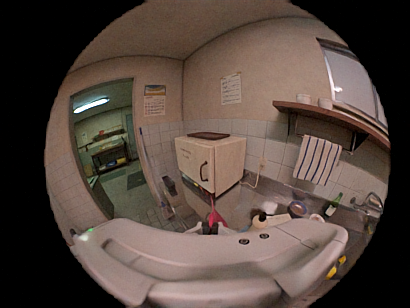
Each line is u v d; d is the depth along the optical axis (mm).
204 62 753
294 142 494
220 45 541
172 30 293
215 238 60
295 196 532
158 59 703
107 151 2000
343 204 234
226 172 610
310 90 306
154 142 1137
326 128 313
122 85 1002
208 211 520
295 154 507
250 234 63
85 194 393
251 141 720
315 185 427
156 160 1221
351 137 179
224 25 310
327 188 356
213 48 603
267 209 505
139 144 990
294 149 505
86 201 389
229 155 583
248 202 578
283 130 526
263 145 660
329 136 308
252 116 655
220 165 545
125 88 1187
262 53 384
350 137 185
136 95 755
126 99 1841
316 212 371
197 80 915
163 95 1012
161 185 721
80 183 338
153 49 496
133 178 2105
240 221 449
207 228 95
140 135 948
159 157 1246
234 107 733
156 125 1091
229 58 567
